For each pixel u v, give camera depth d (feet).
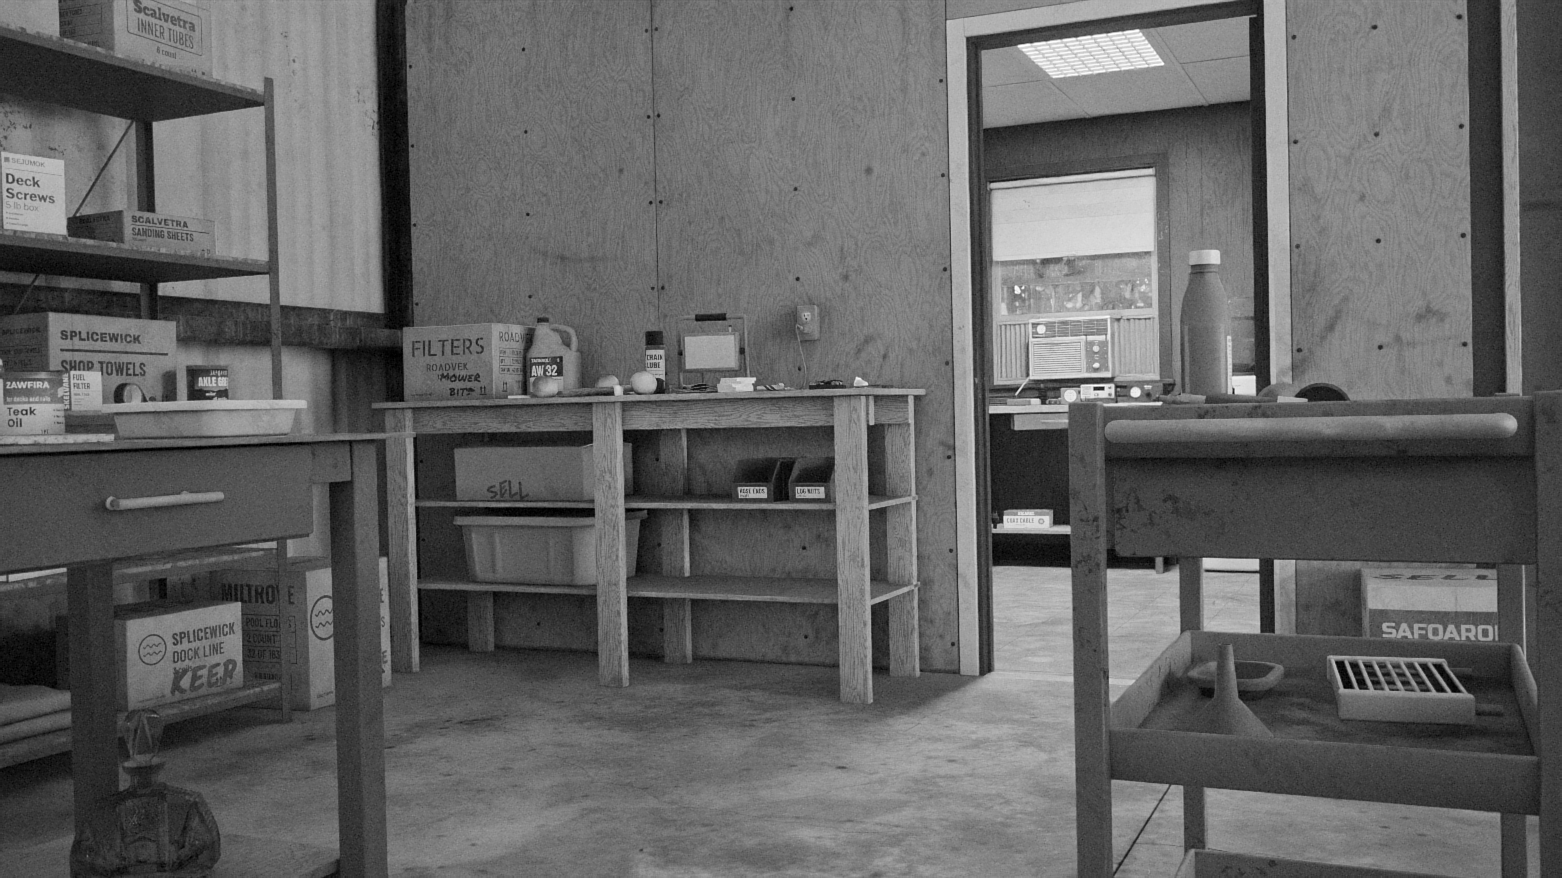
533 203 16.810
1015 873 8.464
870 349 15.091
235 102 13.000
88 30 11.934
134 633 11.962
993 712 12.939
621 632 14.519
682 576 15.796
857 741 11.931
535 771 11.173
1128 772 4.845
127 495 5.430
